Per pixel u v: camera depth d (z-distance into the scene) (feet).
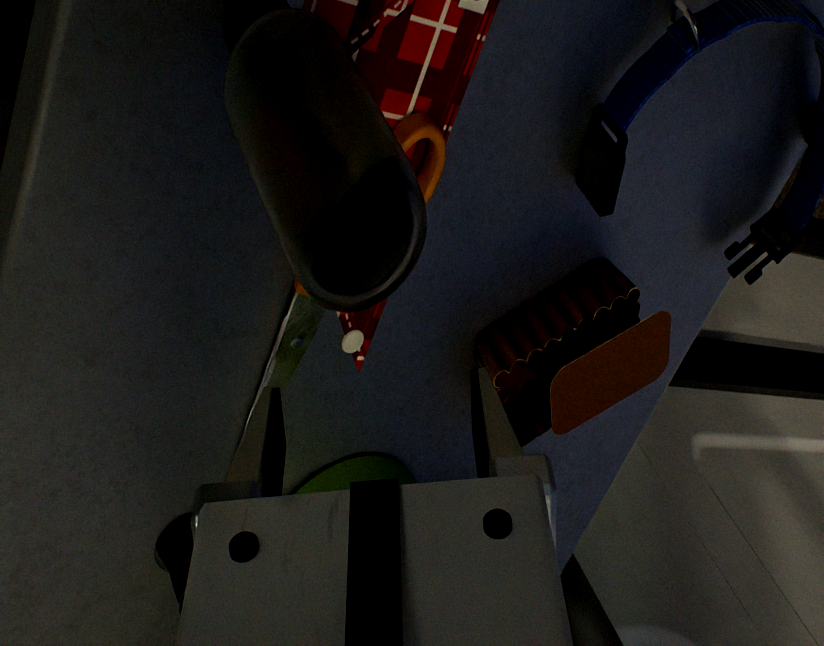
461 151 1.723
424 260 1.821
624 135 1.751
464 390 2.069
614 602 4.360
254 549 0.687
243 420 1.833
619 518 4.799
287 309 1.738
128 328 1.612
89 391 1.645
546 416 2.098
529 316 1.980
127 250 1.535
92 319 1.574
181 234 1.562
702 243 2.160
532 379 2.146
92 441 1.703
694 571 4.801
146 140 1.452
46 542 1.779
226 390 1.775
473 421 0.918
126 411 1.701
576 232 1.964
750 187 2.130
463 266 1.874
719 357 6.428
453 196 1.770
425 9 1.540
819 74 2.034
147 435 1.750
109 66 1.372
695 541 4.977
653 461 5.296
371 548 0.677
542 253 1.952
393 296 1.835
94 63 1.361
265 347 1.762
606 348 2.016
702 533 5.055
